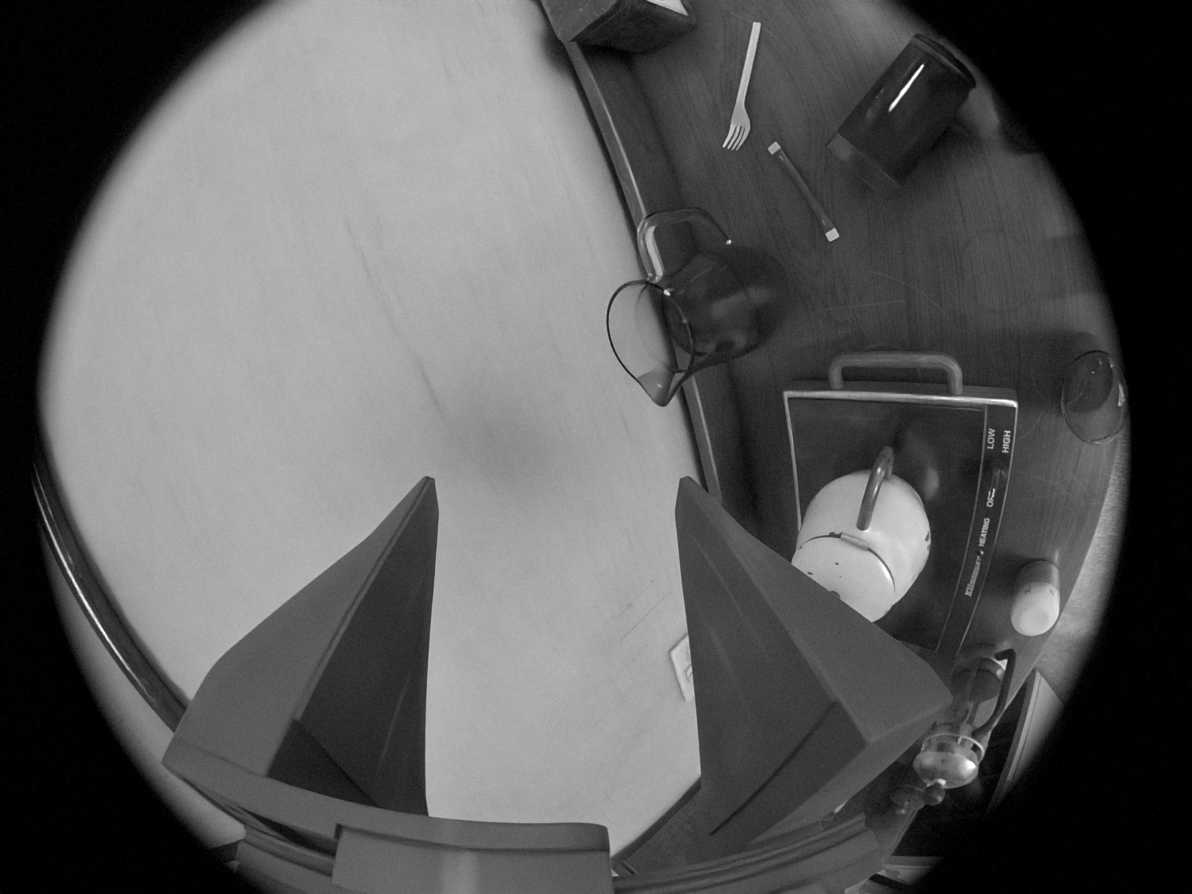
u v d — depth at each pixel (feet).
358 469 0.954
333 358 0.888
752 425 1.646
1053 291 0.535
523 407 1.221
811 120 0.856
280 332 0.800
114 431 0.550
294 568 0.866
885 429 1.050
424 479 0.321
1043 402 0.676
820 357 1.266
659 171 1.274
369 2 0.674
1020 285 0.620
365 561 0.222
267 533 0.822
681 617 1.819
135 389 0.581
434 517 0.330
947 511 0.960
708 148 1.162
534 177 1.143
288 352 0.819
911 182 0.744
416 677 0.264
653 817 2.047
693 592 0.311
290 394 0.834
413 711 0.250
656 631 1.720
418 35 0.813
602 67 1.075
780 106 0.895
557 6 0.792
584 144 1.234
